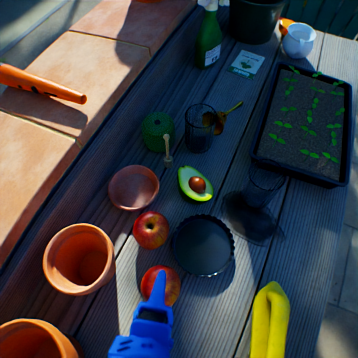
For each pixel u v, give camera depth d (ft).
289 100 2.022
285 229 1.677
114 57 1.792
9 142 1.468
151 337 0.942
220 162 1.920
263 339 1.283
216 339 1.393
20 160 1.406
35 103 1.605
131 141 2.017
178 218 1.721
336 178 1.696
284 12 6.397
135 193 1.783
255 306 1.363
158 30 1.939
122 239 1.659
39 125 1.534
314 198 1.775
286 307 1.222
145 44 1.857
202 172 1.882
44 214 1.429
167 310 1.028
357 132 5.556
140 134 2.048
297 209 1.740
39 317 1.440
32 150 1.436
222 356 1.350
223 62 2.437
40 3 8.353
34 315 1.444
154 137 1.777
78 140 1.501
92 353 1.358
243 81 2.311
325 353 3.639
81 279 1.509
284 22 2.560
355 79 2.346
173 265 1.582
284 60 2.451
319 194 1.788
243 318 1.441
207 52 2.217
